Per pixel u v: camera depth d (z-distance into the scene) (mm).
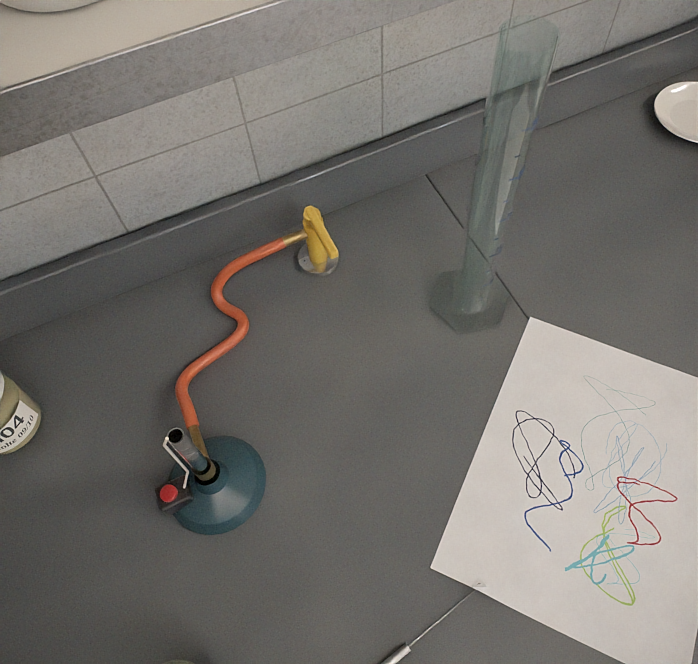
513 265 694
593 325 653
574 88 758
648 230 709
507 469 582
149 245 656
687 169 751
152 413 626
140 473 596
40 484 595
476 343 649
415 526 561
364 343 654
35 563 560
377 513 568
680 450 583
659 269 683
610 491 568
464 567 540
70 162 560
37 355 665
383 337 657
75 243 637
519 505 565
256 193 670
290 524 567
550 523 557
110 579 551
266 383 637
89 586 548
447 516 564
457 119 712
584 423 600
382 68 629
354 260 707
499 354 641
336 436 605
